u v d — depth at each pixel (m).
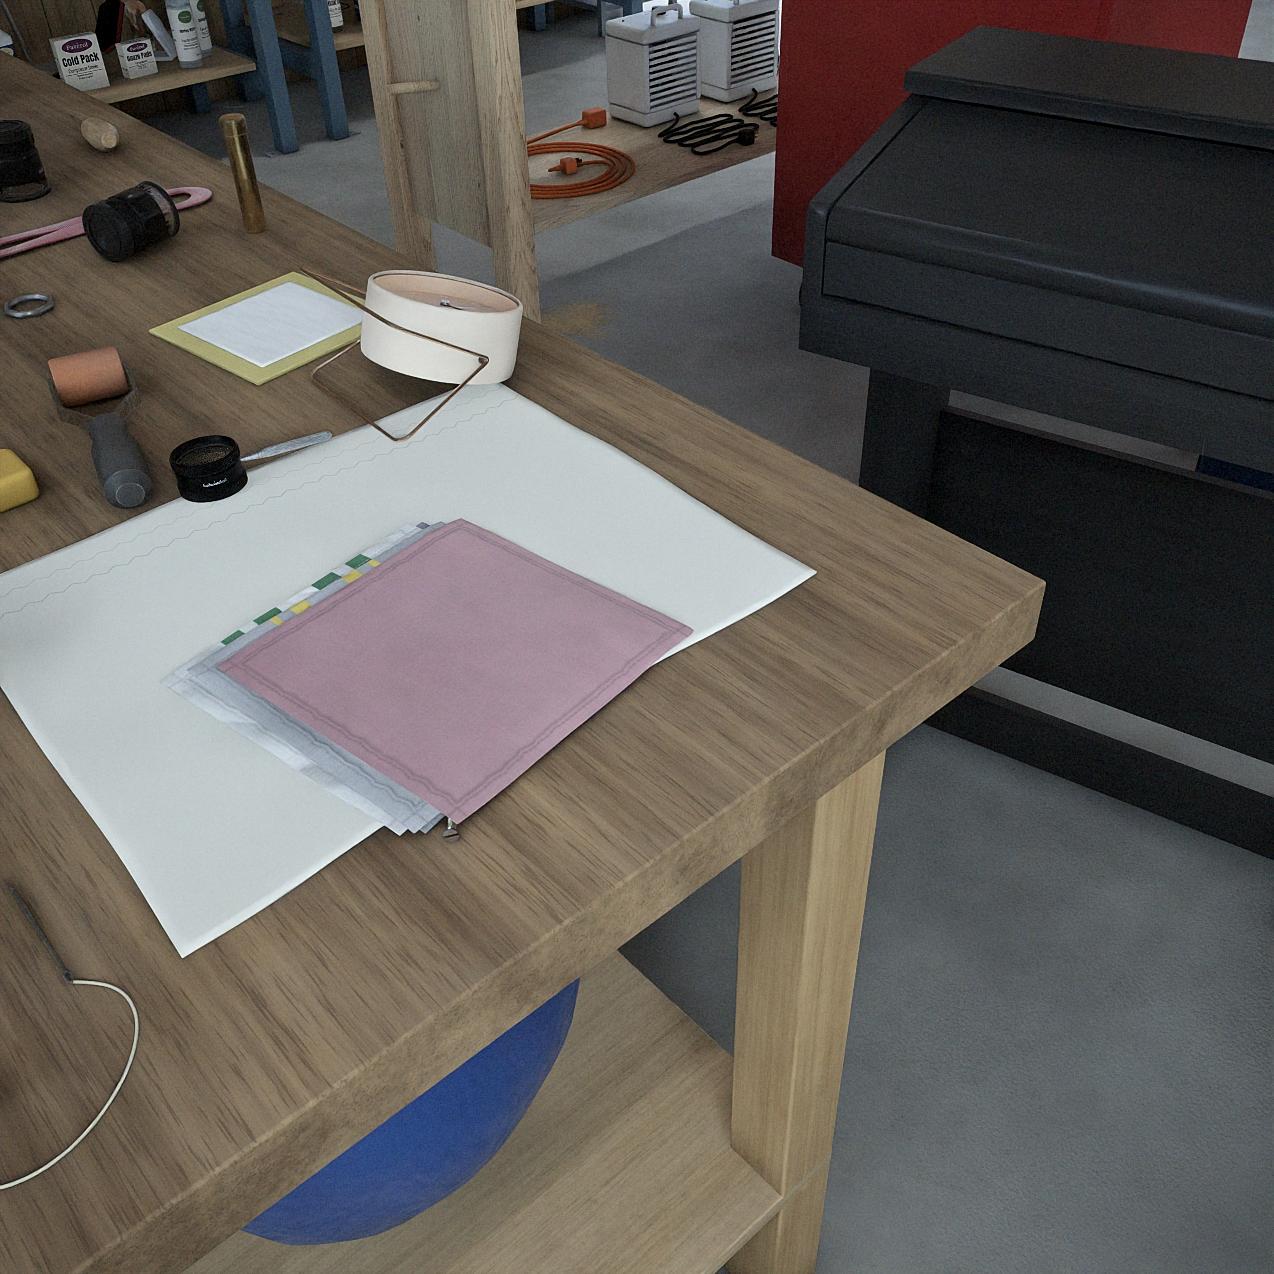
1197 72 1.094
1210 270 0.907
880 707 0.595
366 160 3.575
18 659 0.627
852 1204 1.216
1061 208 0.984
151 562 0.689
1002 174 1.027
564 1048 1.107
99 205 0.988
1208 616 1.413
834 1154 1.256
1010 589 0.655
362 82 4.172
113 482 0.718
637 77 2.737
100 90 3.335
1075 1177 1.232
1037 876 1.523
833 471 2.241
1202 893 1.497
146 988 0.476
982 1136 1.267
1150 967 1.418
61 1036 0.461
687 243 3.057
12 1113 0.437
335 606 0.648
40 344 0.903
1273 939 1.444
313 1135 0.446
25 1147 0.427
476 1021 0.484
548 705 0.584
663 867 0.526
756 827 0.566
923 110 1.114
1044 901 1.493
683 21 2.724
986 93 1.090
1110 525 1.419
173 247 1.037
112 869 0.522
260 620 0.643
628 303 2.801
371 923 0.497
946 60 1.140
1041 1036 1.353
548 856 0.522
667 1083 1.078
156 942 0.492
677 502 0.723
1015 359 1.004
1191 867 1.528
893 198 1.024
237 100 4.048
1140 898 1.493
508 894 0.507
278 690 0.597
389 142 2.521
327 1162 0.460
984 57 1.144
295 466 0.763
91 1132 0.431
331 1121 0.450
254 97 4.040
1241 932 1.452
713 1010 1.388
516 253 2.381
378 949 0.487
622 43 2.725
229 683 0.604
